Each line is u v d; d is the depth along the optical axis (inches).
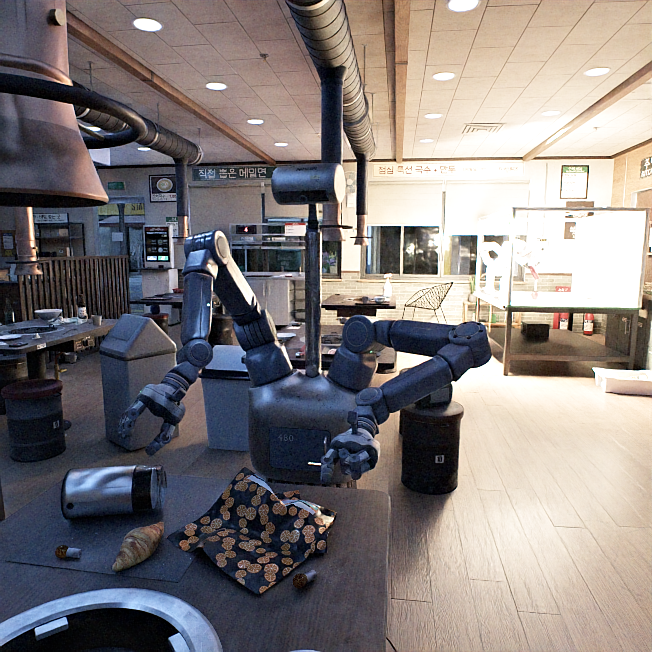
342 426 54.11
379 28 121.24
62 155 18.46
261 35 125.51
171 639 27.32
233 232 316.93
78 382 183.28
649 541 83.18
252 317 57.30
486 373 199.62
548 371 203.07
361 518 39.84
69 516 38.08
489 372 201.26
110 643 29.97
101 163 249.38
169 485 45.11
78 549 34.11
